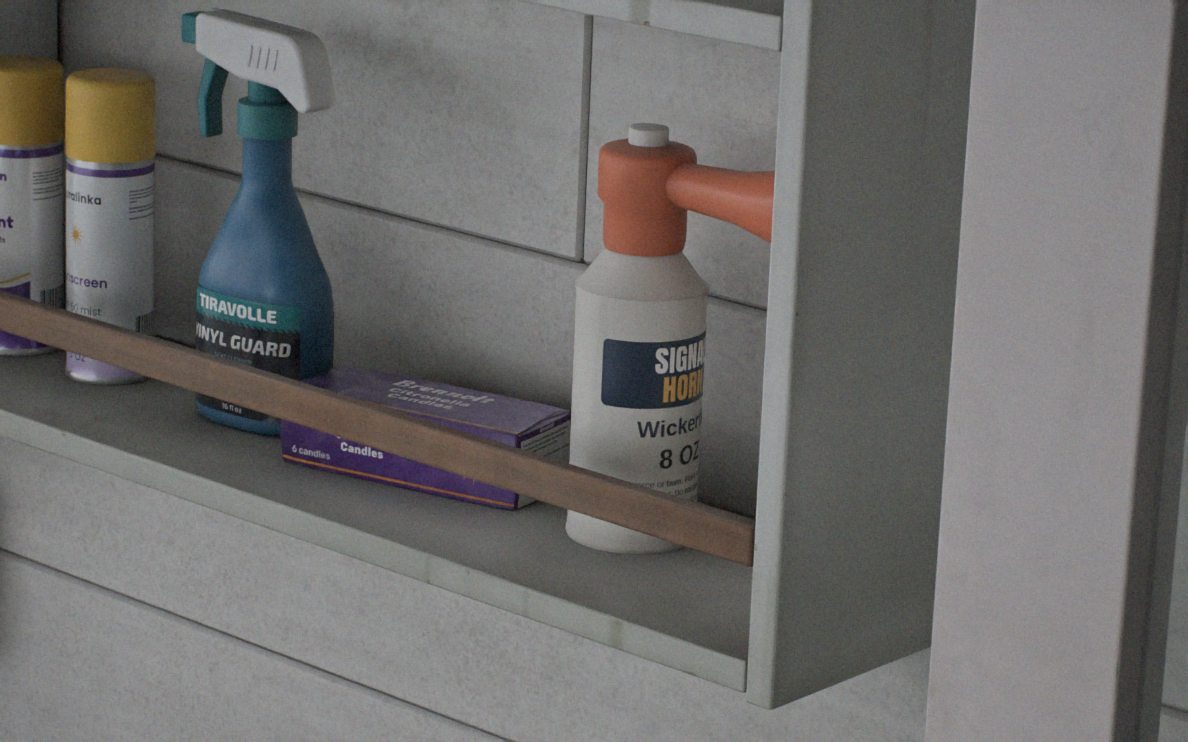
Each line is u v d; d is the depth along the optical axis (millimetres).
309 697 2087
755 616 1607
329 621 2063
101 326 1884
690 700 1882
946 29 1603
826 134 1550
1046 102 1238
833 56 1542
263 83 1887
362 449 1851
